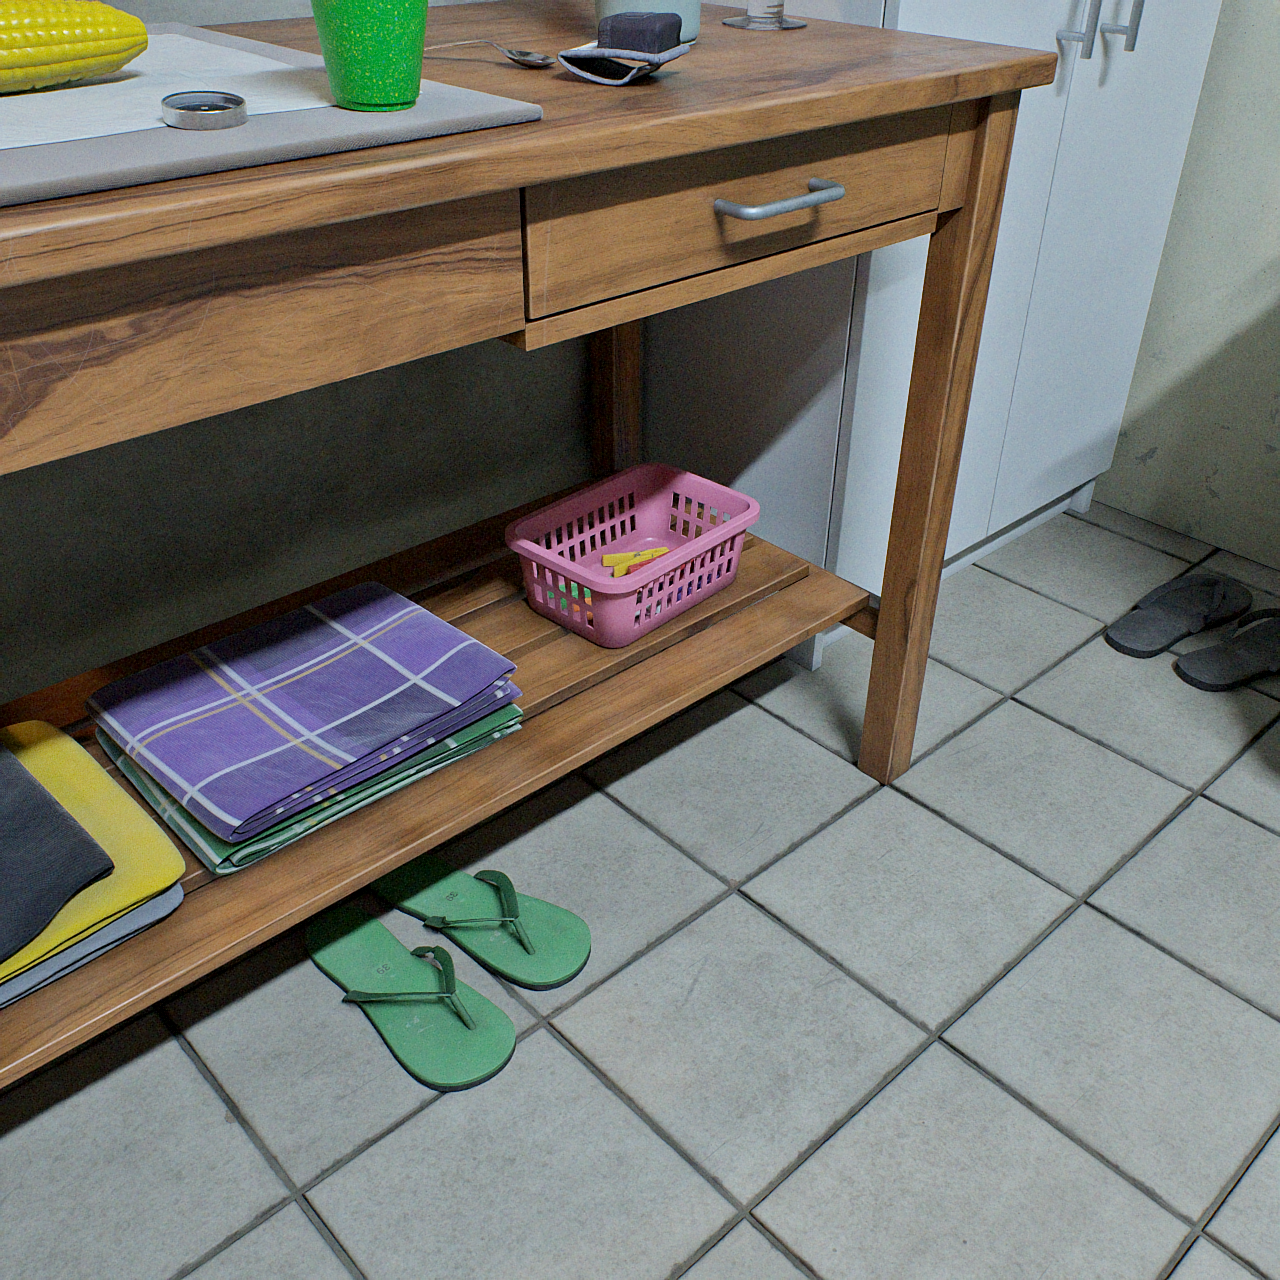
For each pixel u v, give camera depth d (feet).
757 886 4.170
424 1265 3.054
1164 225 5.646
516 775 3.486
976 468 5.362
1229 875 4.249
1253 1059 3.610
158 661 3.929
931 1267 3.070
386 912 4.041
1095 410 5.940
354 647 3.733
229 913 3.029
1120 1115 3.444
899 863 4.273
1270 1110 3.466
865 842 4.360
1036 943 3.996
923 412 3.858
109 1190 3.207
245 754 3.289
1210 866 4.285
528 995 3.764
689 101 2.642
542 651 4.012
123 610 4.099
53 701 3.742
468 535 4.658
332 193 2.055
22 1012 2.768
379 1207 3.180
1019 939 3.987
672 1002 3.751
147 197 1.900
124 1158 3.284
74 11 2.411
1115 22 4.684
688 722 4.927
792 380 4.712
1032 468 5.731
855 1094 3.488
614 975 3.839
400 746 3.373
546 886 4.152
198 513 4.143
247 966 3.841
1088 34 4.363
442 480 4.808
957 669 5.280
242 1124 3.394
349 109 2.356
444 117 2.306
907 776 4.666
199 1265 3.061
